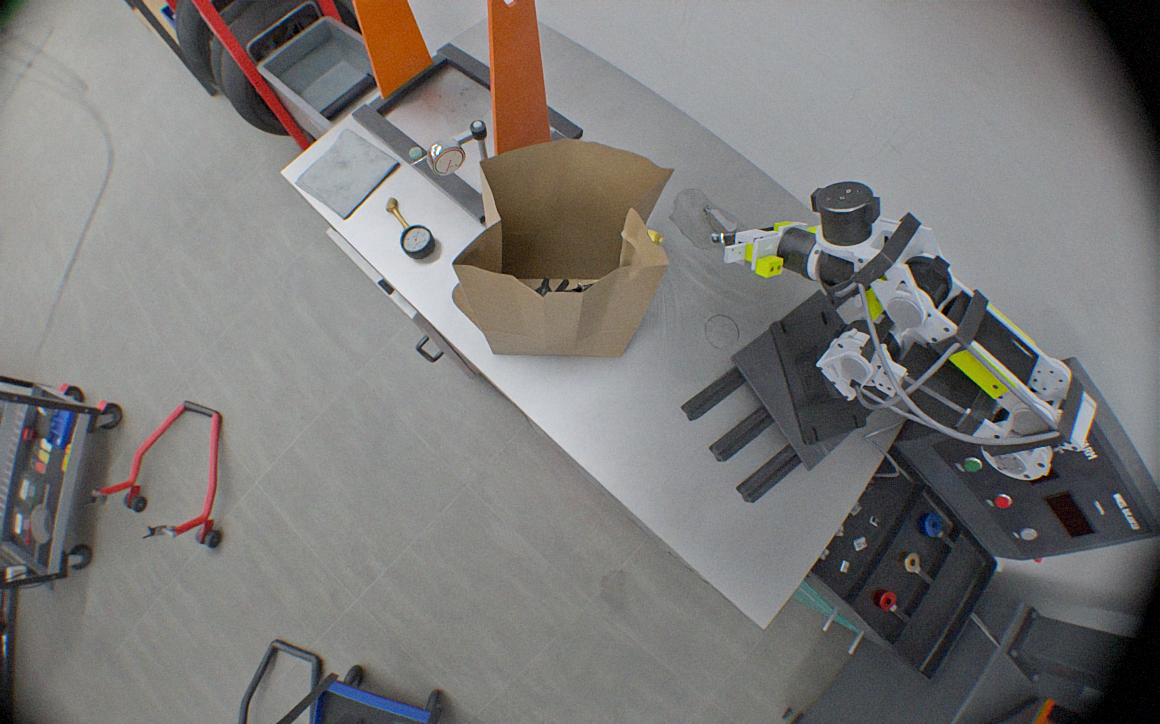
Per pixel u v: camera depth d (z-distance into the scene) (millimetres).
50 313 1660
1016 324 572
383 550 1458
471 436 1552
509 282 397
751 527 655
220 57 1296
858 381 539
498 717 1325
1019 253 495
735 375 680
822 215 423
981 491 610
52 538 1229
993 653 842
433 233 766
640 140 816
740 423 681
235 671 1330
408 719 1149
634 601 1424
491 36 473
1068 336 494
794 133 687
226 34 1069
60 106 2016
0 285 1704
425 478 1517
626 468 676
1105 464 409
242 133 1874
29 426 1317
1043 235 445
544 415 695
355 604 1411
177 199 1792
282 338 1631
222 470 1509
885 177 610
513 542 1470
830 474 673
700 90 766
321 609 1402
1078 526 478
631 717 1325
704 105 789
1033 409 310
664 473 675
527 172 454
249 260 1710
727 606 1416
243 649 1353
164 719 1256
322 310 1658
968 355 361
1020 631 834
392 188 789
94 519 1441
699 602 1421
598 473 675
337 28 1235
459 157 592
